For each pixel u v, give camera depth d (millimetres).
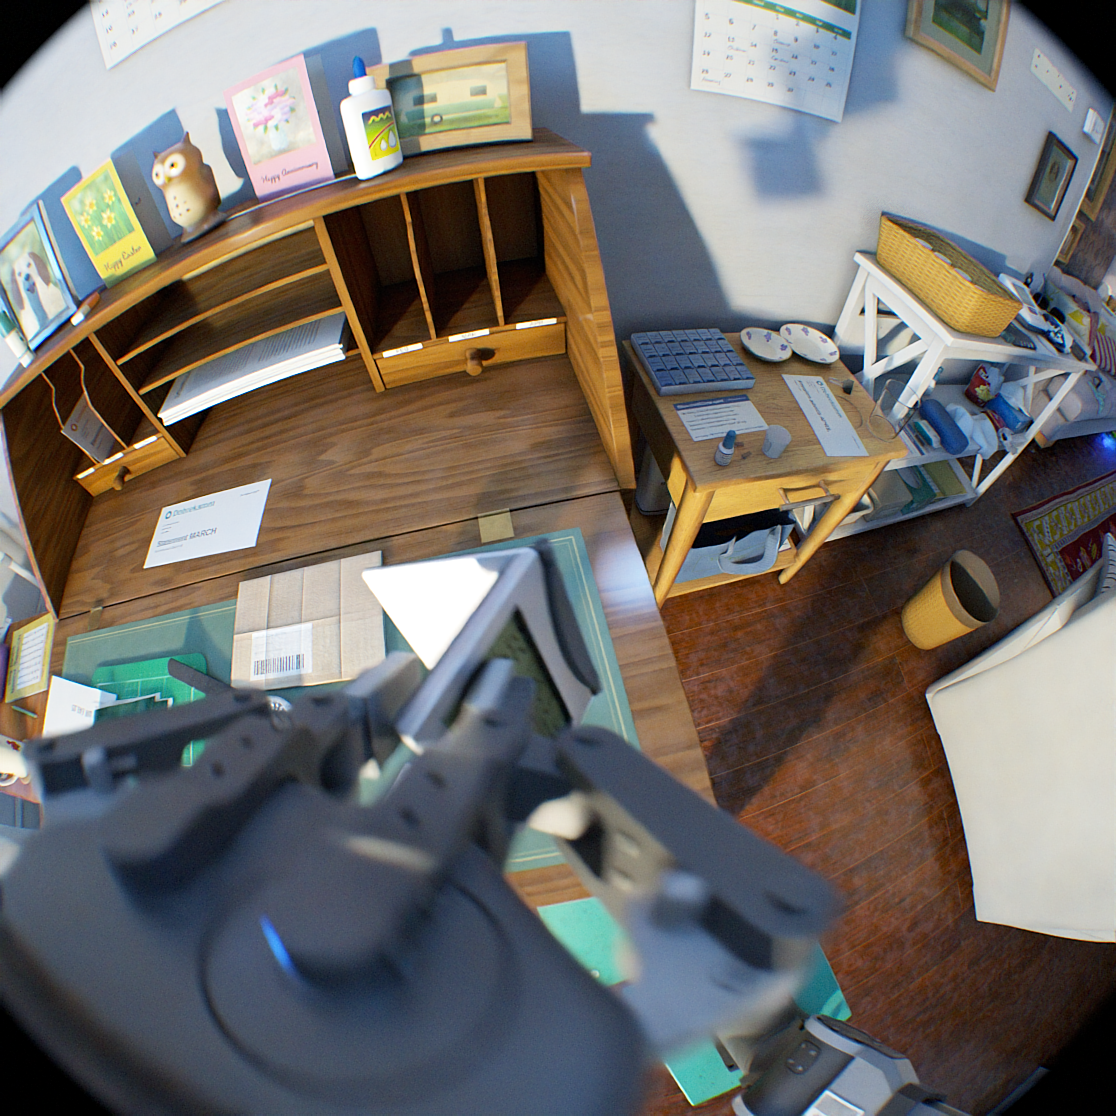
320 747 71
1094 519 1242
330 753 82
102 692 351
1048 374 782
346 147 415
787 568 1150
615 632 390
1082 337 1010
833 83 361
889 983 582
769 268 722
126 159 232
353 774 86
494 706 93
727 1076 179
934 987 525
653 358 750
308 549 444
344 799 79
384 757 100
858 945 673
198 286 437
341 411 549
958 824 783
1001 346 531
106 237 281
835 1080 88
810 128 453
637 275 716
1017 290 581
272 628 395
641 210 602
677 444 678
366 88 250
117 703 344
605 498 460
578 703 180
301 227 478
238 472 509
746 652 1109
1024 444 964
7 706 464
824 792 907
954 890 681
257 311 472
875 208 583
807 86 377
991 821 615
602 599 406
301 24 225
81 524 484
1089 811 331
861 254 657
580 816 73
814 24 268
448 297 570
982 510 1301
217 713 71
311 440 526
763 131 469
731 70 371
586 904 813
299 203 322
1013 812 549
